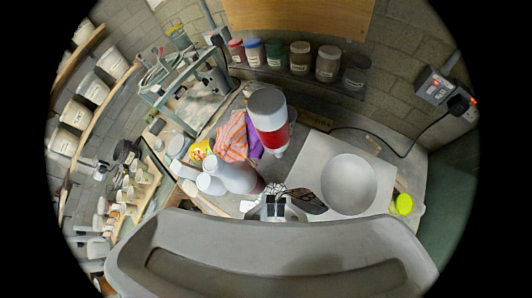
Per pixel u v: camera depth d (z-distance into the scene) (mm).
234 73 701
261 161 476
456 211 128
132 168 504
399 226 55
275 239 66
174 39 393
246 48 398
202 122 598
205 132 595
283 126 250
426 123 273
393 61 230
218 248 59
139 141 718
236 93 662
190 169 421
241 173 257
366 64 238
